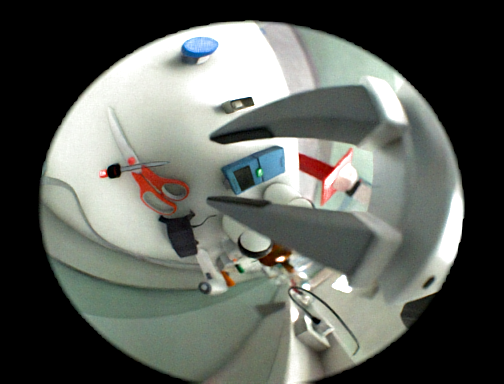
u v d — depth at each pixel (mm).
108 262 98
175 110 84
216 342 120
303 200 215
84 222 63
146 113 65
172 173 142
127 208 124
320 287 3038
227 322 242
